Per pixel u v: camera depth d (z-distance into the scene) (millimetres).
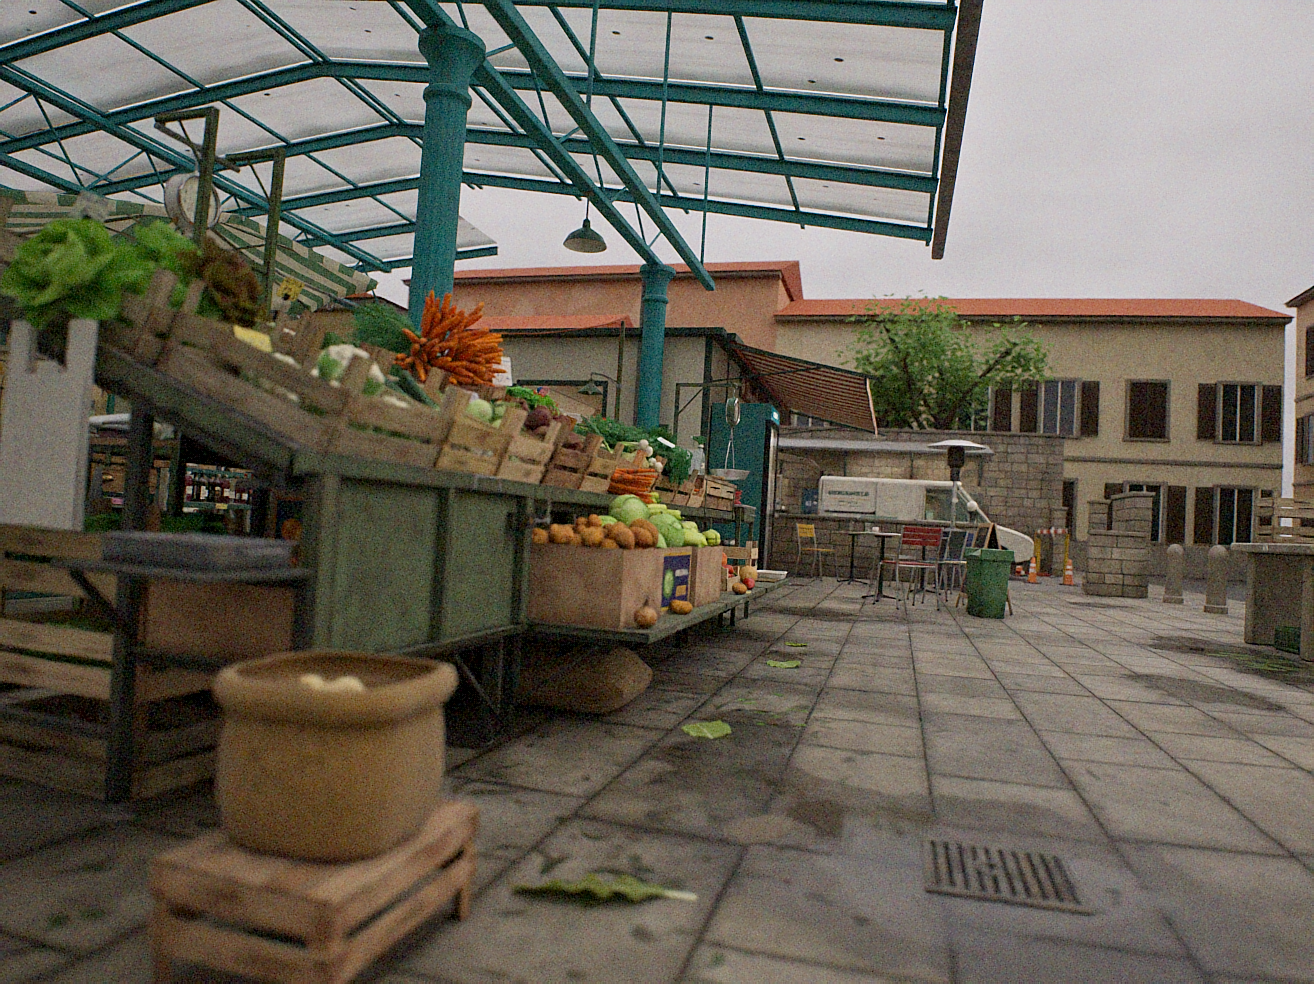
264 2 5740
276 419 1675
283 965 1020
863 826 1931
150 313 1714
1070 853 1810
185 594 1635
